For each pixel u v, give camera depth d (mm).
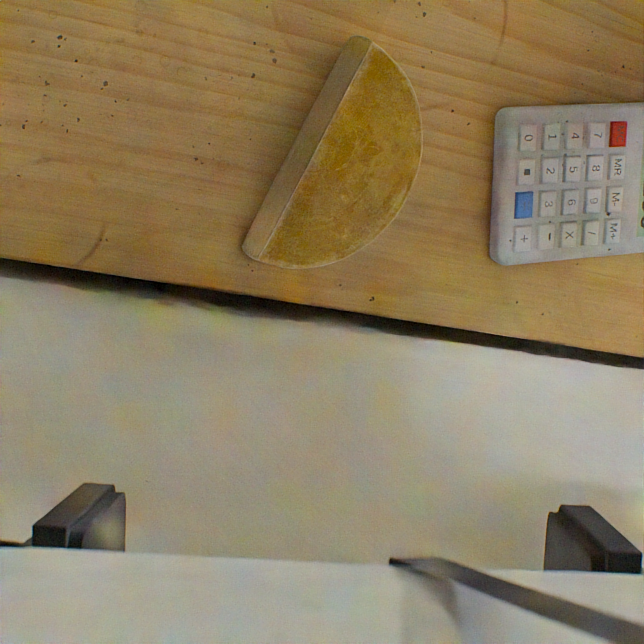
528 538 448
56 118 610
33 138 608
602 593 117
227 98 644
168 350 573
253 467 449
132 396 492
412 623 97
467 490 486
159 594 105
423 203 714
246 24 635
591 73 733
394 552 403
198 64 632
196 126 642
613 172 740
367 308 722
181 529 377
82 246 638
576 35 720
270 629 93
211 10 625
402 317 734
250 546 378
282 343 644
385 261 716
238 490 422
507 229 729
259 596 106
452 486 486
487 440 564
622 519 498
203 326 636
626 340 814
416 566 122
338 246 670
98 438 435
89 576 114
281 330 672
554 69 722
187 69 630
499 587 100
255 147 660
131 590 107
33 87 600
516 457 549
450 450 534
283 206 650
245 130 655
